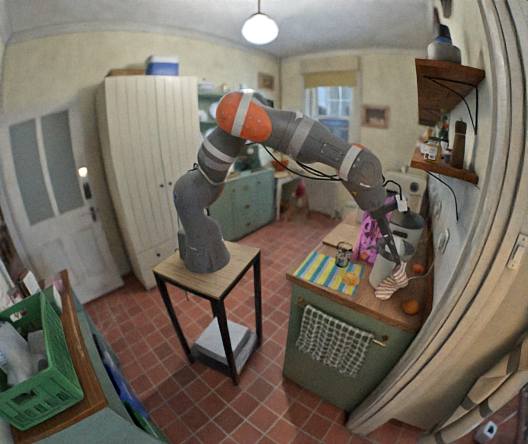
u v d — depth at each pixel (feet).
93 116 5.162
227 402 3.574
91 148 5.472
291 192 13.941
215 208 8.336
